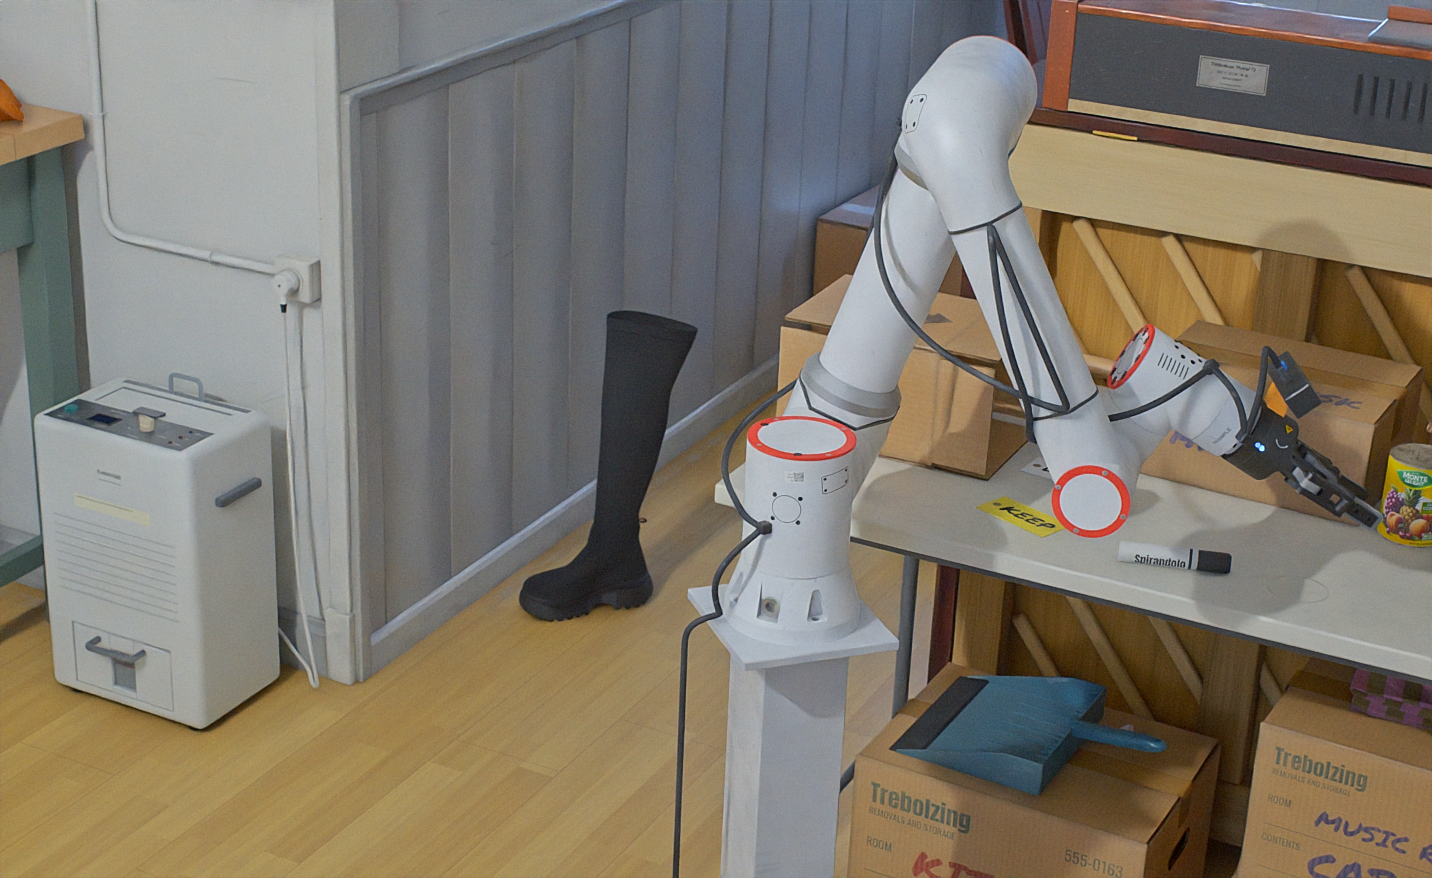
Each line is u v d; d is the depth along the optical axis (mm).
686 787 3507
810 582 2414
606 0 4064
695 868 3303
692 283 4612
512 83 3822
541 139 3947
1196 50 2924
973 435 2776
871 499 2736
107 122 3624
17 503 4015
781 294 5033
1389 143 2849
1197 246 3090
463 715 3685
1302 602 2521
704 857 3330
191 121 3543
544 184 3989
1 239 3571
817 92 4977
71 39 3602
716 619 2474
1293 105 2889
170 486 3431
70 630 3641
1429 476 2630
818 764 2520
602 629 3978
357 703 3709
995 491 2771
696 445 4752
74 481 3524
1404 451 2674
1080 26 2985
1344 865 2702
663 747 3615
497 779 3508
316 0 3340
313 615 3770
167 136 3575
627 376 3880
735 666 2533
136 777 3476
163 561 3491
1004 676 3211
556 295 4112
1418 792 2623
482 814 3415
